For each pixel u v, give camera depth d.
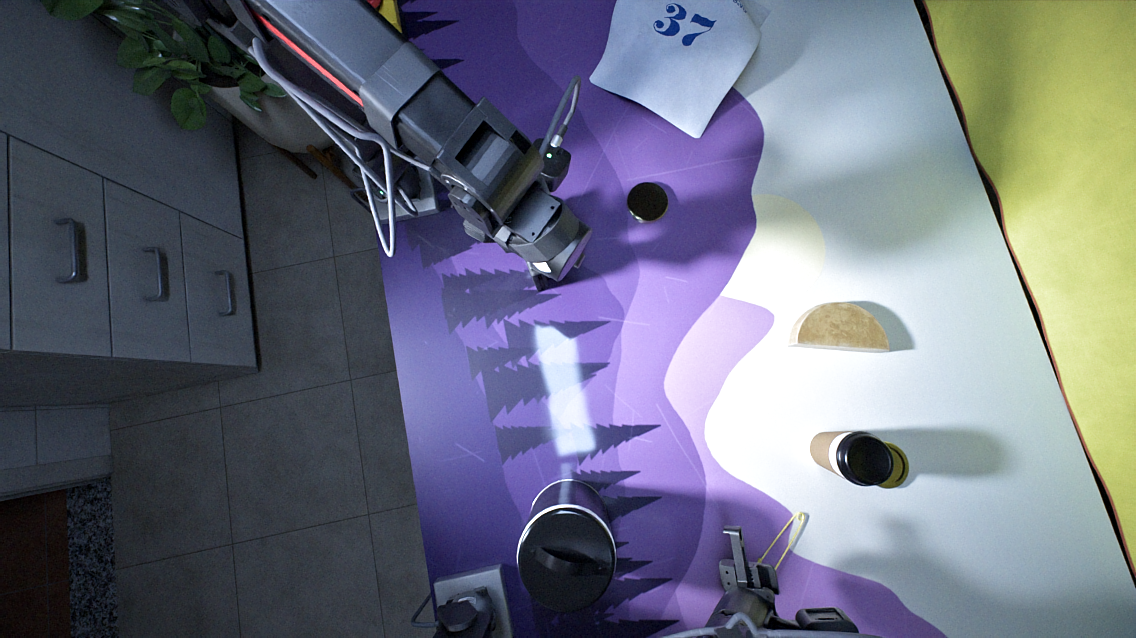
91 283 0.934
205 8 0.304
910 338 0.643
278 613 1.357
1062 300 0.613
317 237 1.539
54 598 1.367
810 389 0.633
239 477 1.419
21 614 1.361
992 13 0.620
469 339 0.646
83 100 0.999
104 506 1.407
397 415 1.445
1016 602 0.589
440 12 0.728
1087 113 0.540
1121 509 0.596
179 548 1.387
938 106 0.698
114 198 1.024
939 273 0.657
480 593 0.568
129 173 1.076
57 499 1.411
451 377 0.638
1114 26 0.501
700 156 0.688
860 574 0.595
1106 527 0.603
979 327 0.645
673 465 0.618
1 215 0.803
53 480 1.259
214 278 1.275
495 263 0.663
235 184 1.449
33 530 1.398
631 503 0.611
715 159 0.687
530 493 0.613
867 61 0.711
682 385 0.635
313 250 1.532
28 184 0.856
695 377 0.636
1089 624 0.585
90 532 1.396
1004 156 0.644
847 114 0.697
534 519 0.476
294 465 1.423
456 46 0.719
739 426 0.625
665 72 0.647
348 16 0.274
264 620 1.354
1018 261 0.656
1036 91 0.587
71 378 1.041
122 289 0.998
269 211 1.554
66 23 0.998
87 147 0.986
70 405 1.345
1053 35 0.559
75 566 1.381
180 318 1.134
